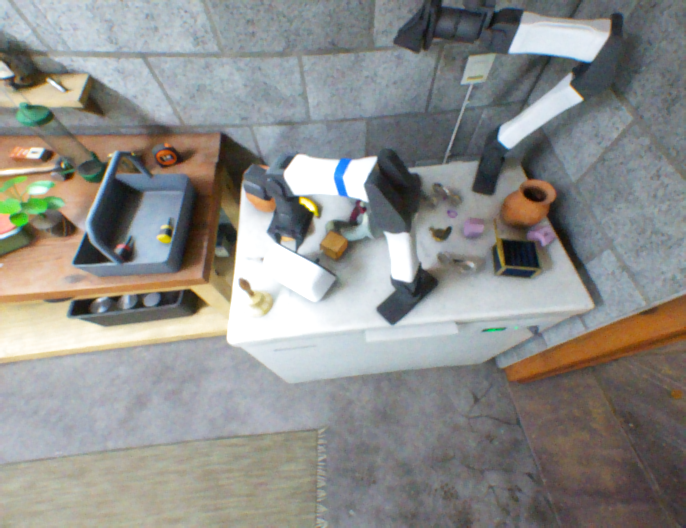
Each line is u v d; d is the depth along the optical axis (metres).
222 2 0.876
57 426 1.520
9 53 0.956
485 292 0.895
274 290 0.901
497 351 1.338
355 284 0.909
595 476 1.415
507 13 0.768
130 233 0.957
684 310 0.782
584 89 0.795
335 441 1.461
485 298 0.886
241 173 1.371
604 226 0.925
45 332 1.476
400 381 1.582
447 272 0.928
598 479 1.410
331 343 0.973
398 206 0.529
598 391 1.572
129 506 1.370
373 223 0.837
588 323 1.015
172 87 1.047
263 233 1.001
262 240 0.988
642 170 0.815
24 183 1.053
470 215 1.031
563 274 0.923
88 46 0.946
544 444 1.464
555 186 1.094
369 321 0.854
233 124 1.170
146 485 1.400
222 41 0.948
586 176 0.971
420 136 1.293
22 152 1.089
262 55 0.986
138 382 1.600
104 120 1.131
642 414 1.531
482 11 0.751
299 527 1.322
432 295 0.891
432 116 1.221
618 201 0.879
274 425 1.494
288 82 1.057
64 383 1.607
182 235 0.920
